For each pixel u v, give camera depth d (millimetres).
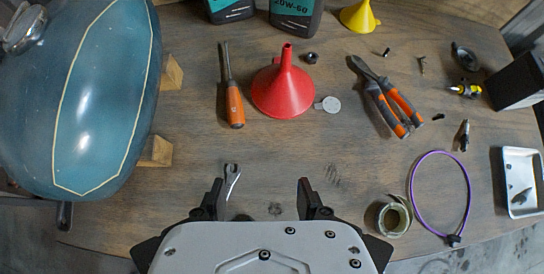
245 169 351
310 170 348
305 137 364
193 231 97
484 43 427
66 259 1090
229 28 435
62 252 1102
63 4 183
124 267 1092
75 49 171
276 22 408
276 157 355
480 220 308
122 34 213
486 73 397
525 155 331
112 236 321
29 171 161
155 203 338
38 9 153
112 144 215
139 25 241
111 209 335
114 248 315
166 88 385
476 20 443
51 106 158
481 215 311
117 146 223
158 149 310
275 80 328
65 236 319
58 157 169
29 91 150
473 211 314
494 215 308
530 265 948
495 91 359
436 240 305
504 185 313
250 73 401
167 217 331
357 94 384
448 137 357
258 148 360
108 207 336
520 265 963
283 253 85
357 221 323
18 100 148
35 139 154
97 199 246
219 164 354
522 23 439
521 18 399
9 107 148
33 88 151
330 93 386
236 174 343
